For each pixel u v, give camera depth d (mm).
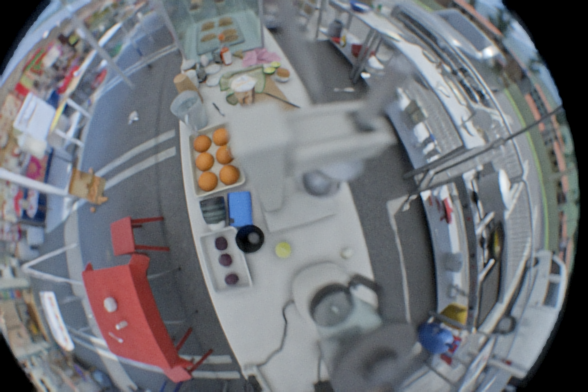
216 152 567
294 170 190
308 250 543
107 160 1589
